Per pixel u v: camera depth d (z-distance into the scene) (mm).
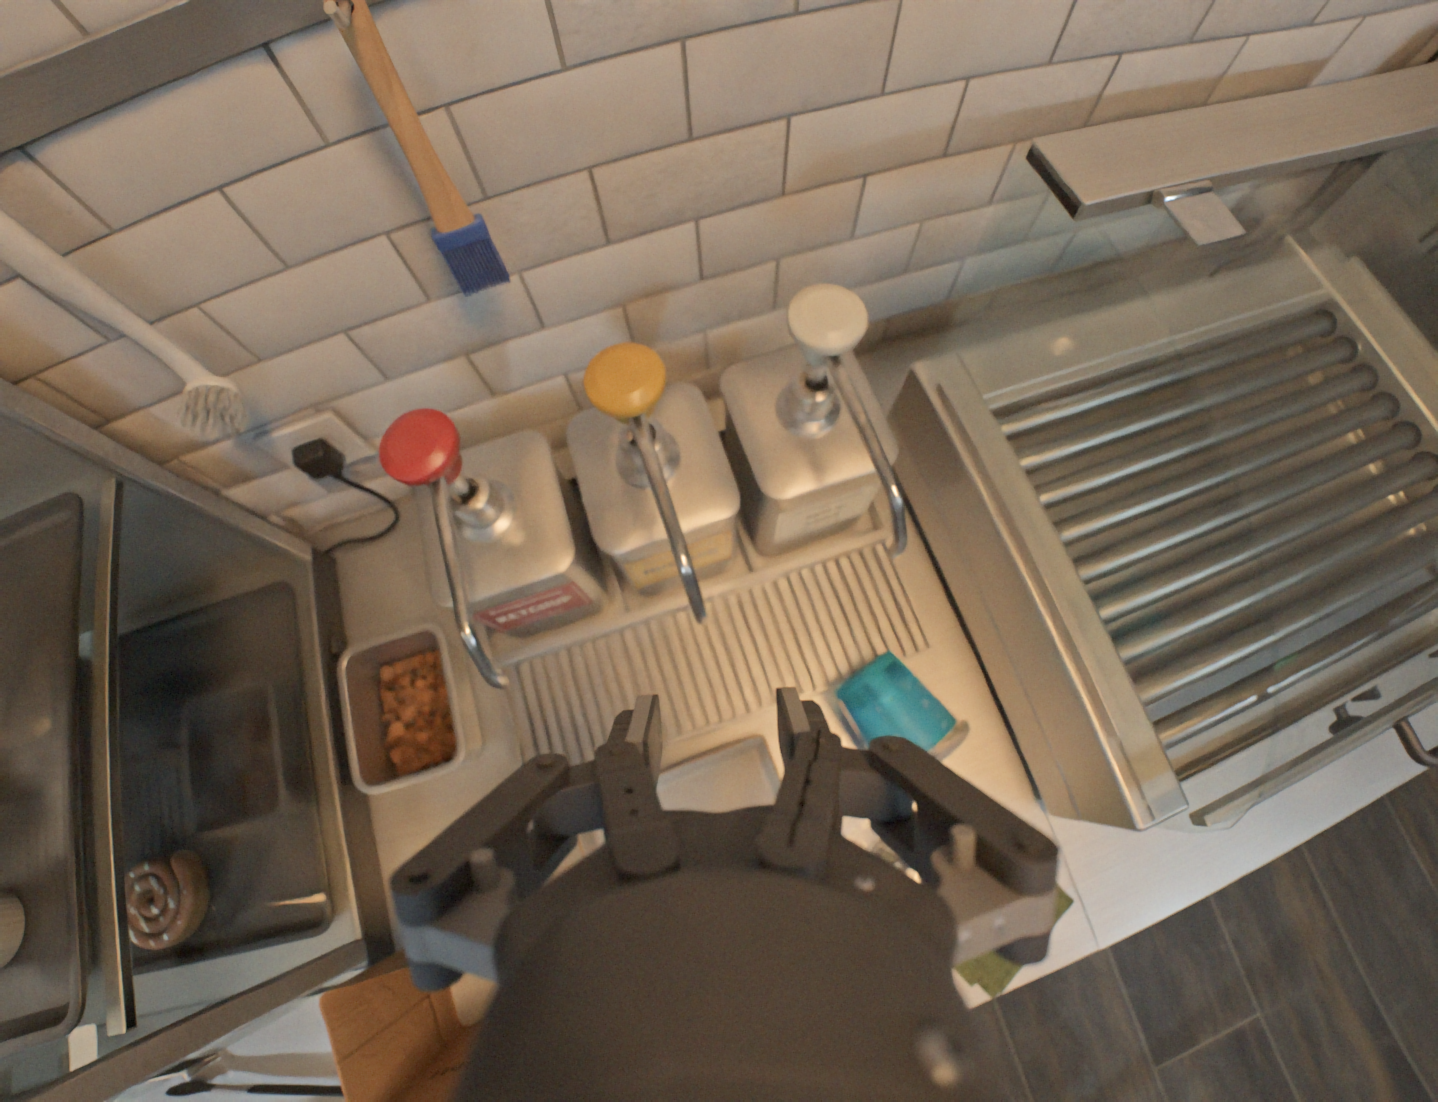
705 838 125
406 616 688
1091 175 333
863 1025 56
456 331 524
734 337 663
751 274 580
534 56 338
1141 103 505
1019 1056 1217
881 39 391
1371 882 1266
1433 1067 1124
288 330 458
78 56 247
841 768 157
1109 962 1270
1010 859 109
